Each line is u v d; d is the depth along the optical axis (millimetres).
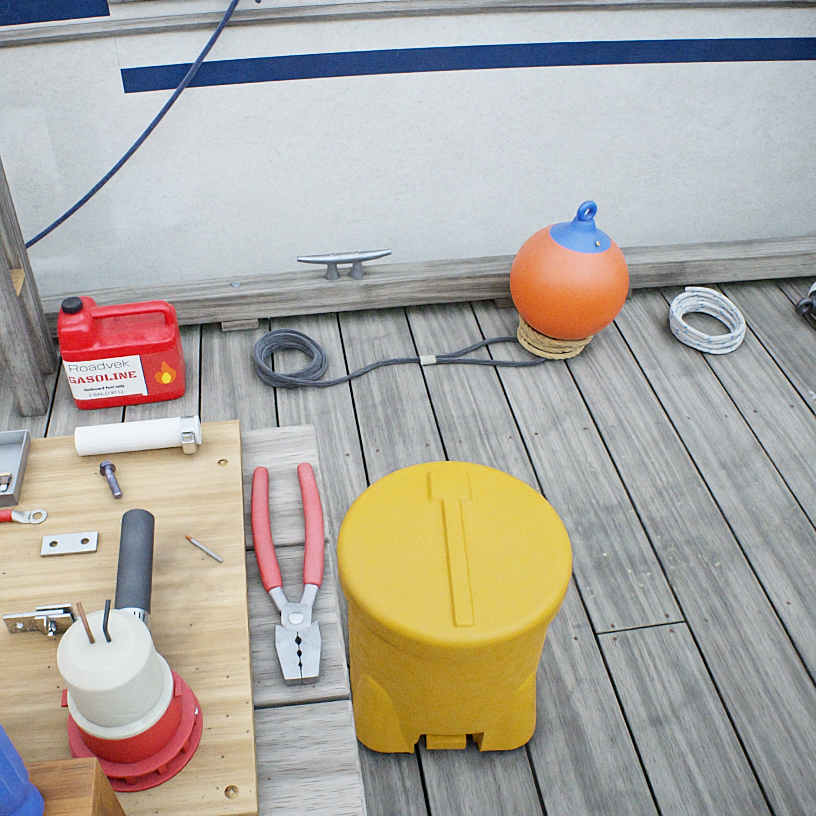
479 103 2411
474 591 1239
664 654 1596
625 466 1966
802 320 2373
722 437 2029
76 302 2031
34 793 433
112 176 2311
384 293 2351
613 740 1471
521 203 2642
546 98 2421
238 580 672
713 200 2707
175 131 2364
